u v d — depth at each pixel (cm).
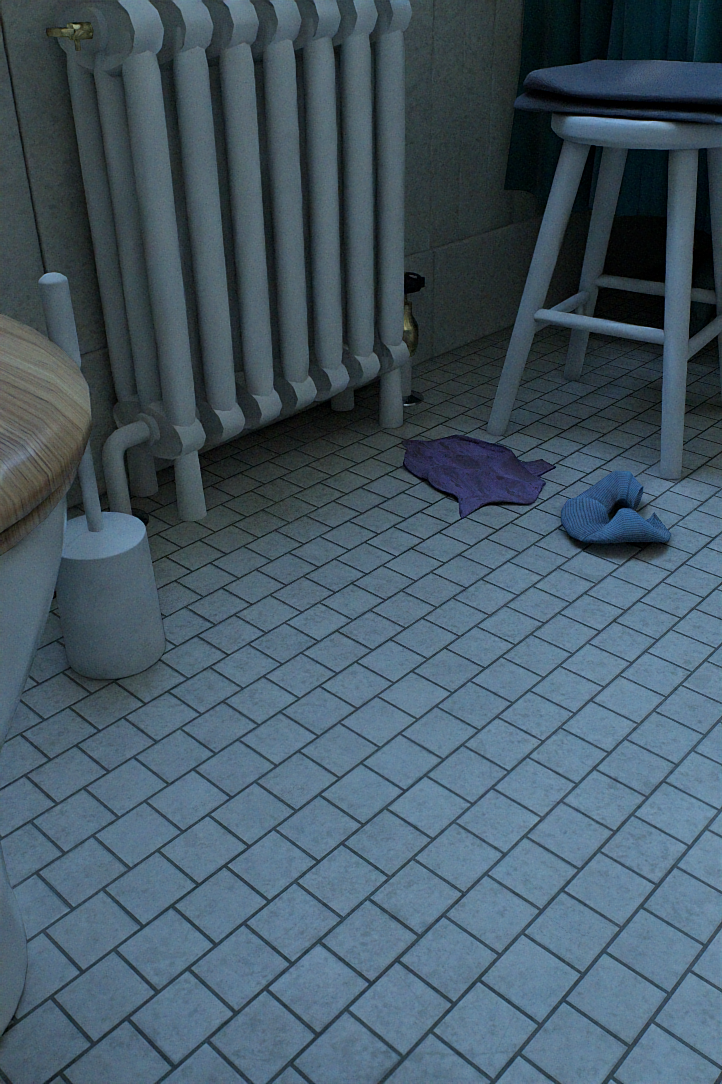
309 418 154.0
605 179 142.4
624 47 147.8
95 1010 67.0
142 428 122.2
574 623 105.2
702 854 77.8
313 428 150.6
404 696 95.3
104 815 82.5
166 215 107.5
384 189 132.5
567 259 197.6
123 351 121.9
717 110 117.0
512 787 84.5
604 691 95.4
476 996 67.5
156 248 108.7
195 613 108.1
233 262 122.9
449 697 95.0
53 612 108.8
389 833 80.3
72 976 69.3
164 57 105.4
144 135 102.8
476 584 112.2
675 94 116.9
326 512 127.5
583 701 94.1
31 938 72.1
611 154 139.8
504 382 143.3
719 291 142.3
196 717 93.1
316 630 105.0
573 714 92.5
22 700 95.7
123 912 74.0
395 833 80.3
